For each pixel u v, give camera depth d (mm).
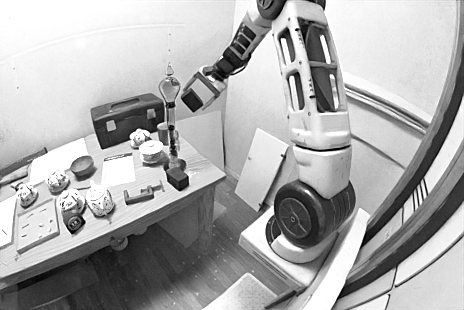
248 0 990
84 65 737
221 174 769
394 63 536
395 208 226
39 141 732
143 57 948
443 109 121
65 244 418
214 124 1626
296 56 221
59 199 481
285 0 196
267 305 747
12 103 512
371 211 880
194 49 1134
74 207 499
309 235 253
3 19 233
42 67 565
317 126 224
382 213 251
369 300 139
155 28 881
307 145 243
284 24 220
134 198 594
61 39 562
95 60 765
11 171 591
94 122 737
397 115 598
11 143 586
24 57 455
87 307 726
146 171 744
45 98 660
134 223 557
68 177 631
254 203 1564
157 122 980
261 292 870
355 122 815
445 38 242
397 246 132
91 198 494
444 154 126
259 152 1443
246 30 388
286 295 582
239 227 1422
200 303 920
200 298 948
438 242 79
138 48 894
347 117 230
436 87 394
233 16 1143
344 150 230
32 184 553
